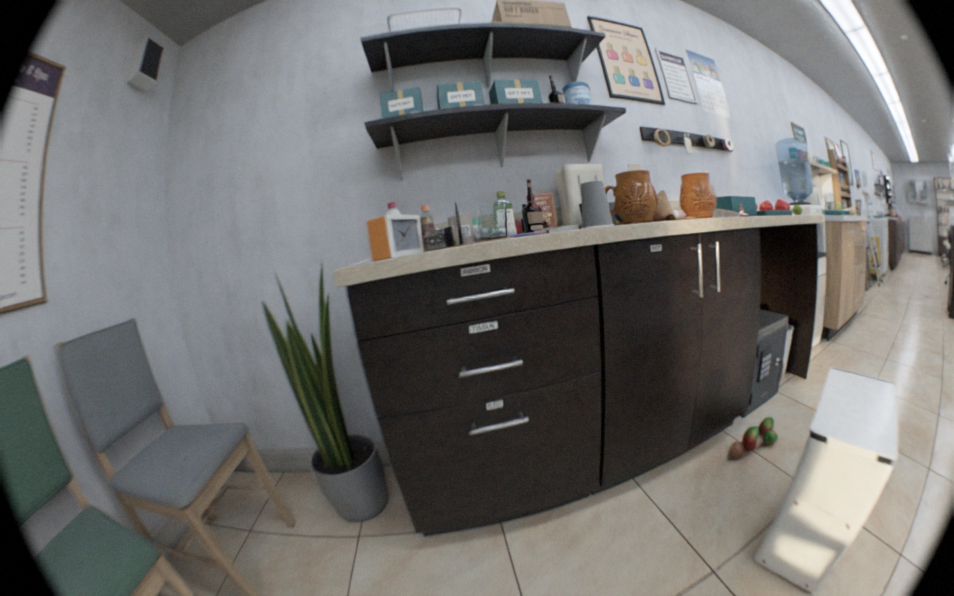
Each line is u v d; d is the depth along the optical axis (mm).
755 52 1323
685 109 1298
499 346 752
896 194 2537
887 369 685
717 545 568
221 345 1126
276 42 949
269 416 1210
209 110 941
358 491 923
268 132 1031
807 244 1025
